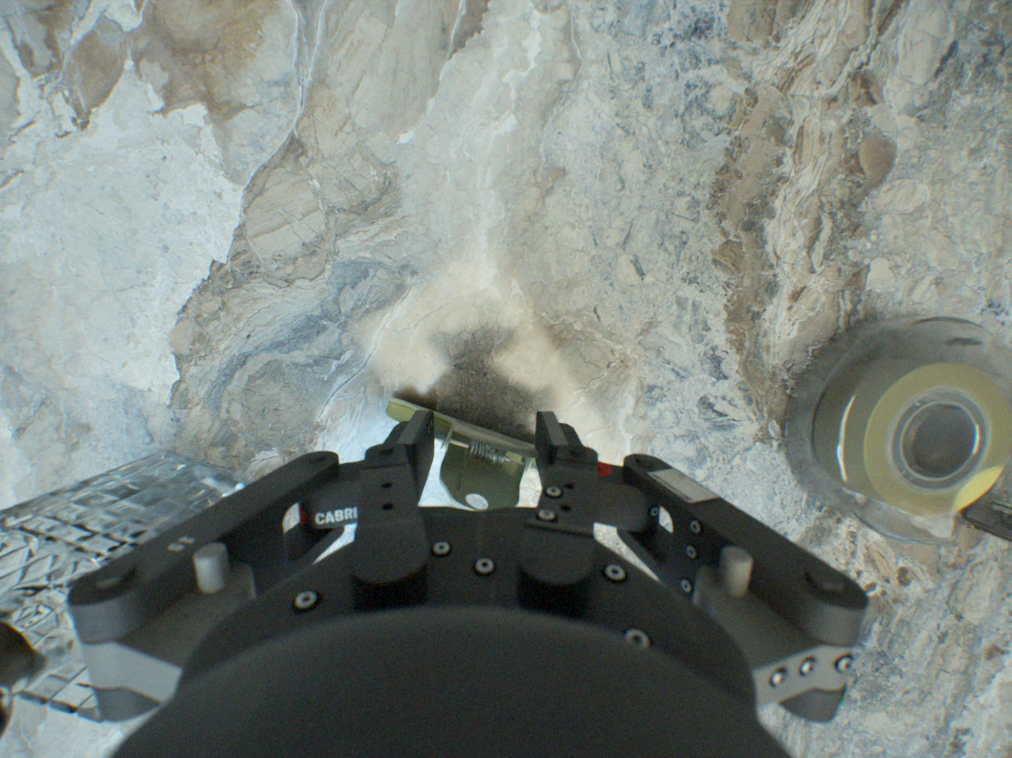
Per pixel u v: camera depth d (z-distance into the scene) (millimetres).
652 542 108
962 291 200
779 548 77
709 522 85
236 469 191
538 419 153
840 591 66
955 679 223
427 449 146
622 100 183
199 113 174
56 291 179
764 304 196
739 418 201
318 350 187
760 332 197
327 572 70
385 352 189
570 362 194
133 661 63
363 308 186
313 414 190
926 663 221
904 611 217
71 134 172
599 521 115
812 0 183
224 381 186
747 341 197
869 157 191
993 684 225
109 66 171
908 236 196
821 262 195
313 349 187
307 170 179
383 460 111
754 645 64
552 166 184
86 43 169
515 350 192
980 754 229
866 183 192
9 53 168
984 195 196
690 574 90
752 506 207
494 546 78
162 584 68
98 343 182
